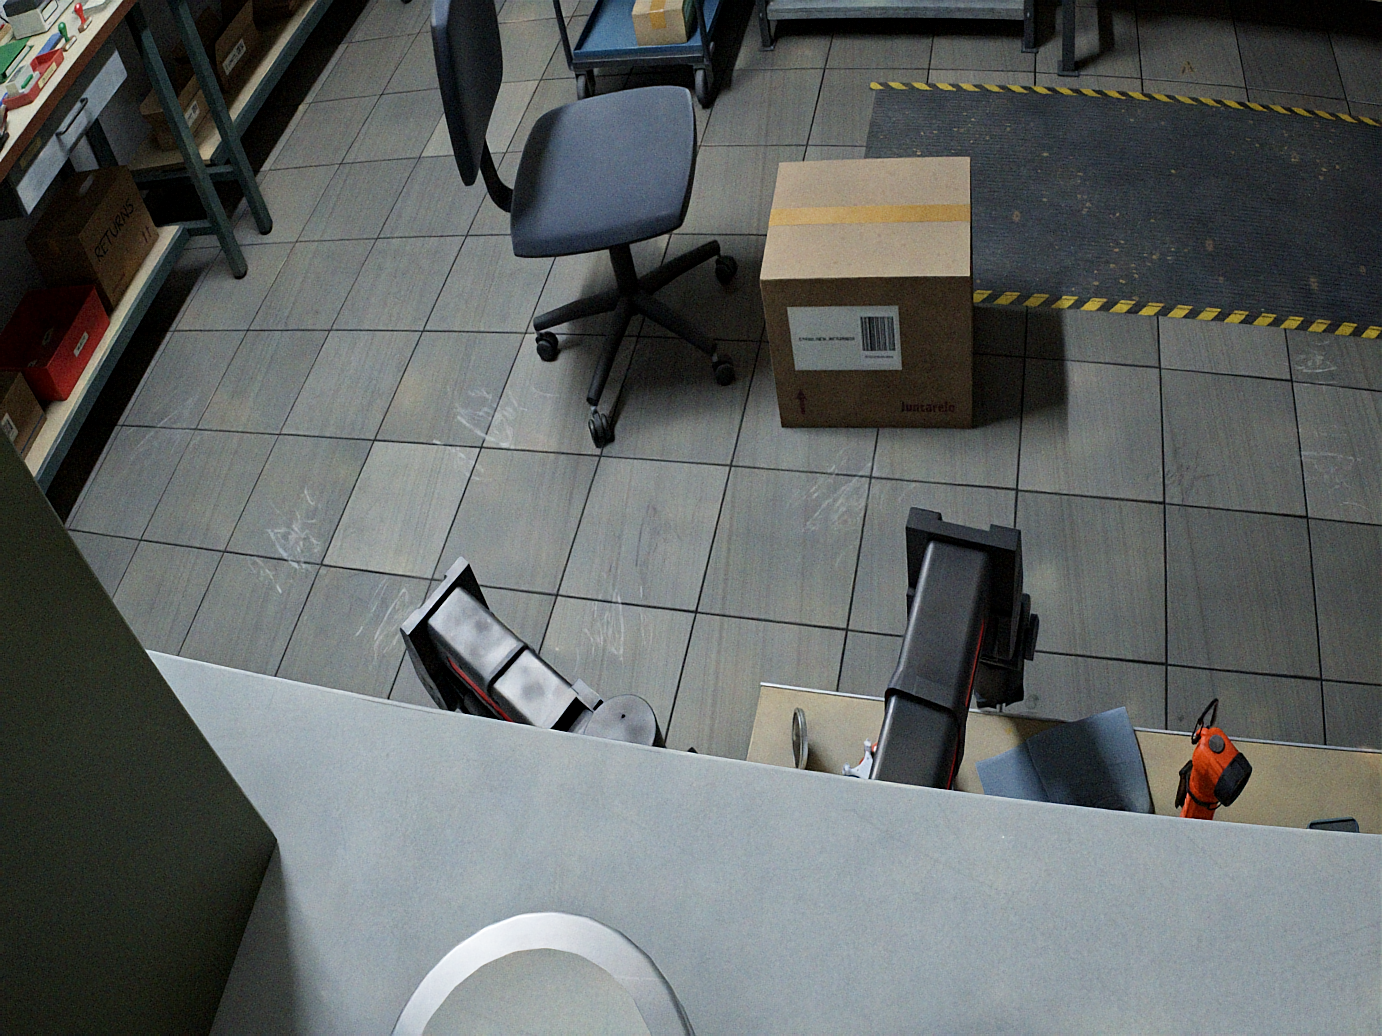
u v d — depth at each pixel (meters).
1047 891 0.275
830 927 0.283
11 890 0.227
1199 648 2.122
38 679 0.236
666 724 2.295
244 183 3.475
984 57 3.311
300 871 0.323
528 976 0.248
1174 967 0.257
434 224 3.406
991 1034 0.259
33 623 0.234
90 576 0.252
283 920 0.315
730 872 0.297
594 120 2.648
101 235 3.147
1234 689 2.058
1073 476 2.411
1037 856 0.281
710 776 0.314
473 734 0.337
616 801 0.315
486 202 3.407
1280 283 2.583
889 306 2.367
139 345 3.452
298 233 3.564
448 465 2.824
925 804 0.296
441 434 2.890
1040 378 2.579
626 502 2.634
